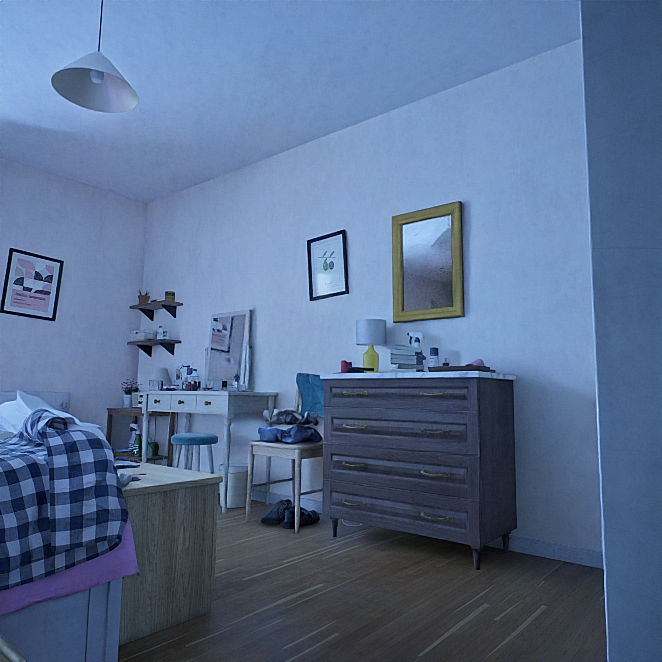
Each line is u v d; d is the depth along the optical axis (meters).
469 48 2.708
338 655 1.519
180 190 4.668
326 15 2.487
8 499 1.206
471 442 2.309
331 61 2.830
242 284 4.036
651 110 0.208
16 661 0.312
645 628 0.193
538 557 2.477
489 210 2.836
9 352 4.008
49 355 4.231
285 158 3.875
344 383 2.777
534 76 2.753
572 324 2.515
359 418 2.696
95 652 1.356
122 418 4.678
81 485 1.273
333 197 3.544
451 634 1.664
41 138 3.741
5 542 1.172
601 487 0.206
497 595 1.996
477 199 2.886
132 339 4.612
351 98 3.180
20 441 1.554
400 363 2.622
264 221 3.950
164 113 3.382
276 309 3.779
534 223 2.677
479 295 2.824
